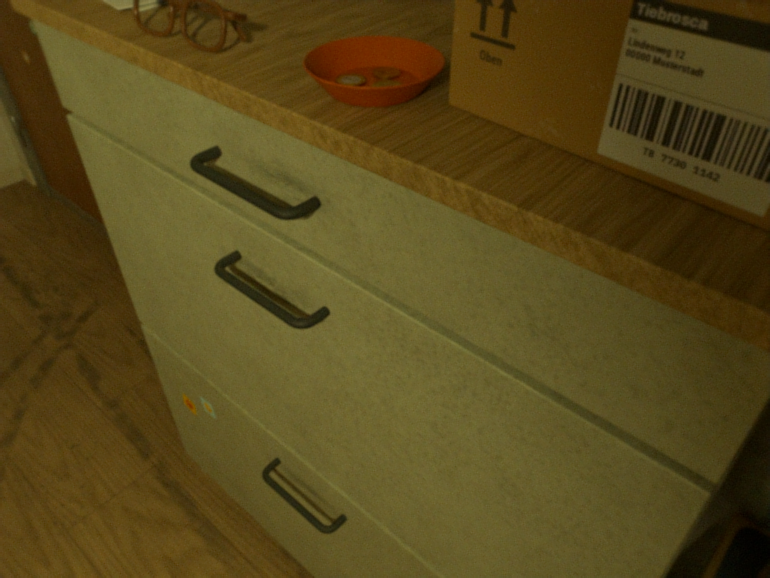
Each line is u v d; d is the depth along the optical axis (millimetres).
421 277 450
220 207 610
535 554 530
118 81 625
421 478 603
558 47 361
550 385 414
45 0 649
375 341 536
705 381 330
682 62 315
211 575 1116
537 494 485
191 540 1166
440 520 620
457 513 588
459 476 552
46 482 1262
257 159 521
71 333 1590
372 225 459
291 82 479
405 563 737
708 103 315
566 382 402
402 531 696
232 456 1012
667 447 371
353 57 490
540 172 372
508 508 523
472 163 381
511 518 528
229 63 510
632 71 336
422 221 420
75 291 1718
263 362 729
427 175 378
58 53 692
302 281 571
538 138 400
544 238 341
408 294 471
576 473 440
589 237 322
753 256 308
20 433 1355
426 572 707
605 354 368
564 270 358
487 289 409
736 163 318
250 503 1080
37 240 1903
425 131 415
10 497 1237
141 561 1136
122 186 758
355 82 463
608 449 406
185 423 1113
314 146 460
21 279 1760
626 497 417
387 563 776
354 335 556
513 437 470
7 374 1486
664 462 384
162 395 1434
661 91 329
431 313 463
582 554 484
